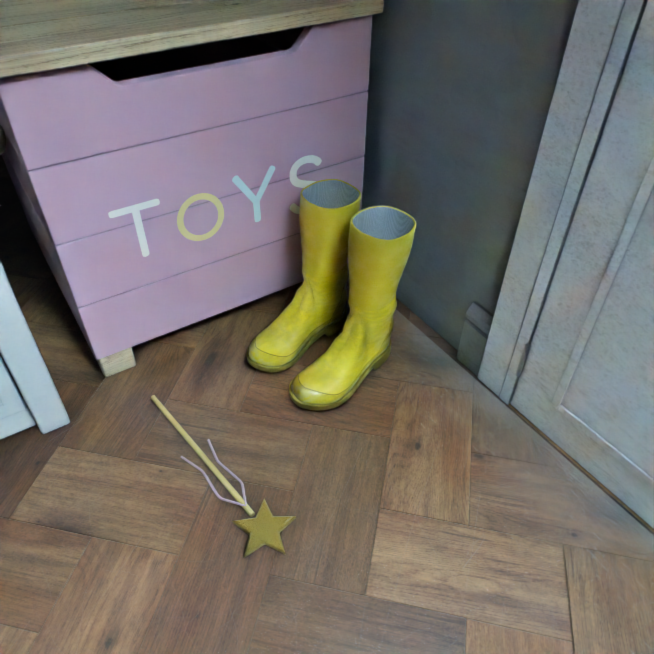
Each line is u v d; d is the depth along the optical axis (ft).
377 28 2.802
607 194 2.019
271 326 3.127
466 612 2.157
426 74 2.634
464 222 2.772
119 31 2.160
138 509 2.459
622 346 2.194
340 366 2.860
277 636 2.090
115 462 2.633
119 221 2.543
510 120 2.329
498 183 2.502
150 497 2.502
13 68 1.968
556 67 2.076
